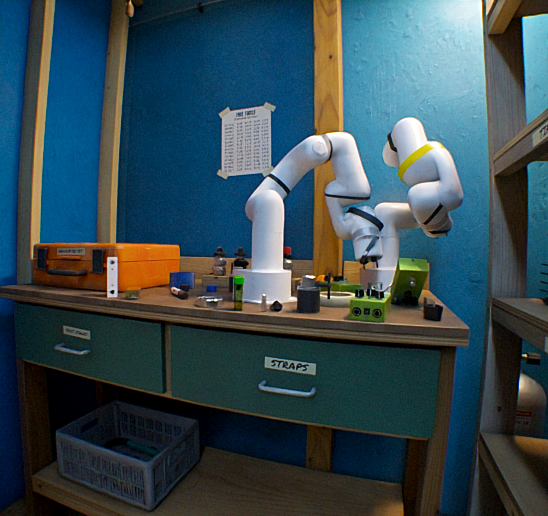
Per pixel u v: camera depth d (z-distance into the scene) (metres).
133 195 1.568
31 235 1.127
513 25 0.788
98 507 0.934
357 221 0.934
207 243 1.443
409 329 0.605
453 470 1.136
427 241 1.164
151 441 1.254
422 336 0.600
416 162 0.784
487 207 1.095
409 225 1.036
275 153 1.339
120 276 0.947
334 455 1.281
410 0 1.153
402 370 0.636
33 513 1.039
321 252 1.146
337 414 0.678
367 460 1.239
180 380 0.798
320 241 1.146
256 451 1.389
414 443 0.966
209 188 1.436
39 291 0.921
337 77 1.114
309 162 0.902
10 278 1.135
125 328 0.849
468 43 1.095
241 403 0.747
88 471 0.998
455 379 1.136
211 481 1.081
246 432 1.402
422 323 0.615
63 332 0.928
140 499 0.930
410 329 0.605
